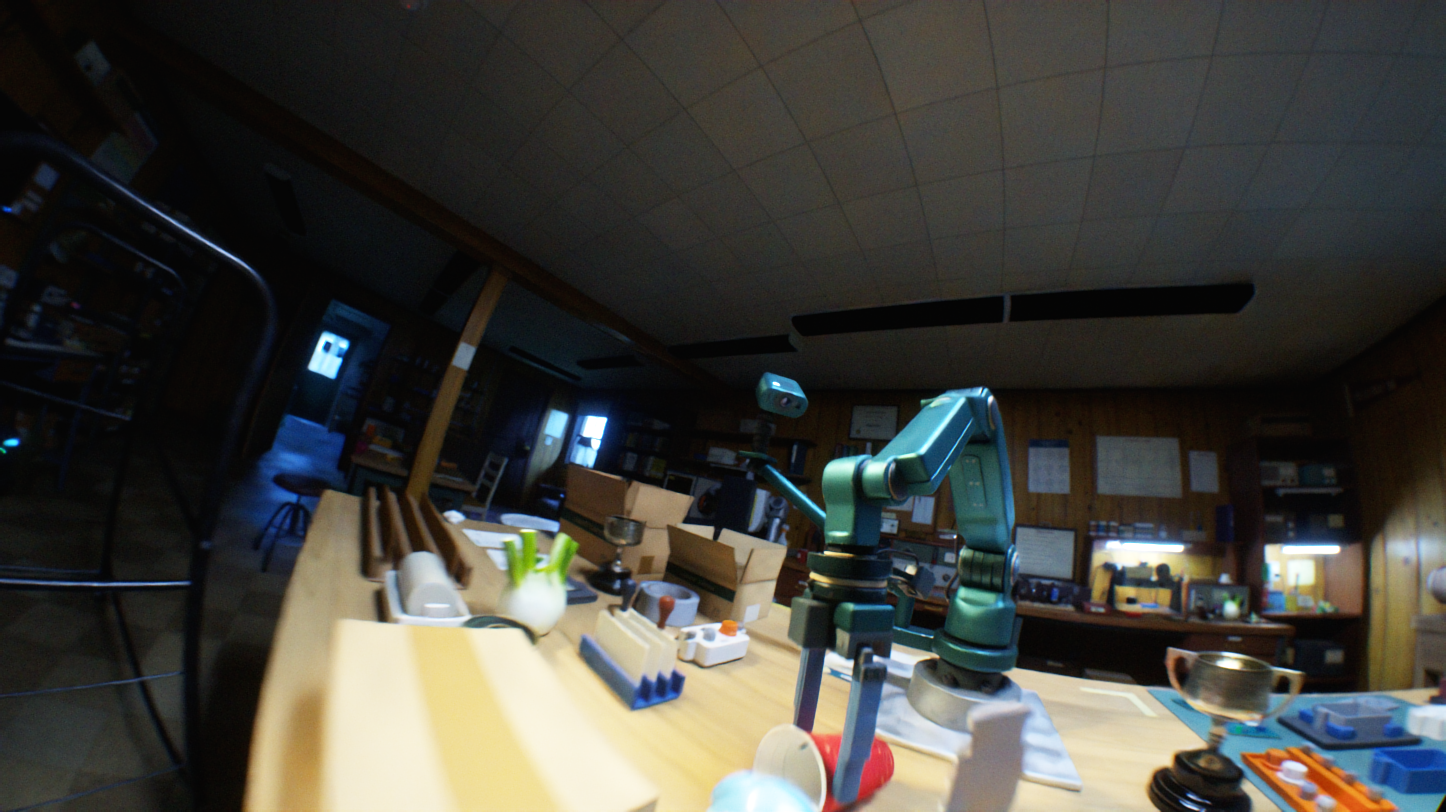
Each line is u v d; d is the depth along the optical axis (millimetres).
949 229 1211
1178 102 421
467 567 437
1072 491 1829
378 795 67
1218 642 665
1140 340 1301
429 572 312
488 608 406
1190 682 131
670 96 980
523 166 1376
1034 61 556
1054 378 1979
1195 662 137
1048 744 217
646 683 310
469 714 136
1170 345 1218
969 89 703
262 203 1772
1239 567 867
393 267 2692
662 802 175
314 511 1921
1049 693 342
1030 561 1819
